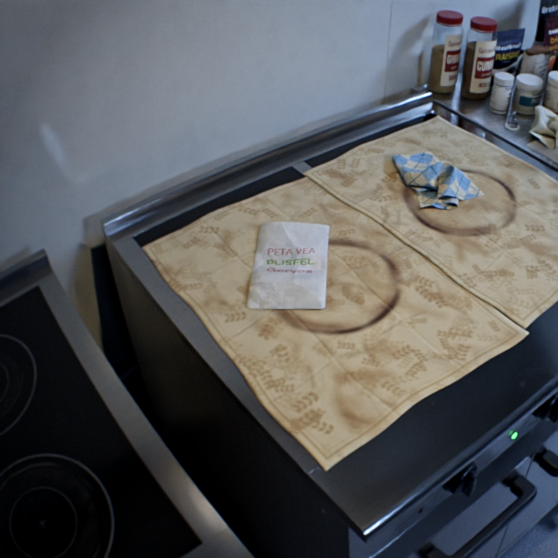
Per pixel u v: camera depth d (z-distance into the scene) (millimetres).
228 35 1302
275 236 1257
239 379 1014
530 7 1986
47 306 1067
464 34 1844
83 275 1341
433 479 929
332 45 1530
